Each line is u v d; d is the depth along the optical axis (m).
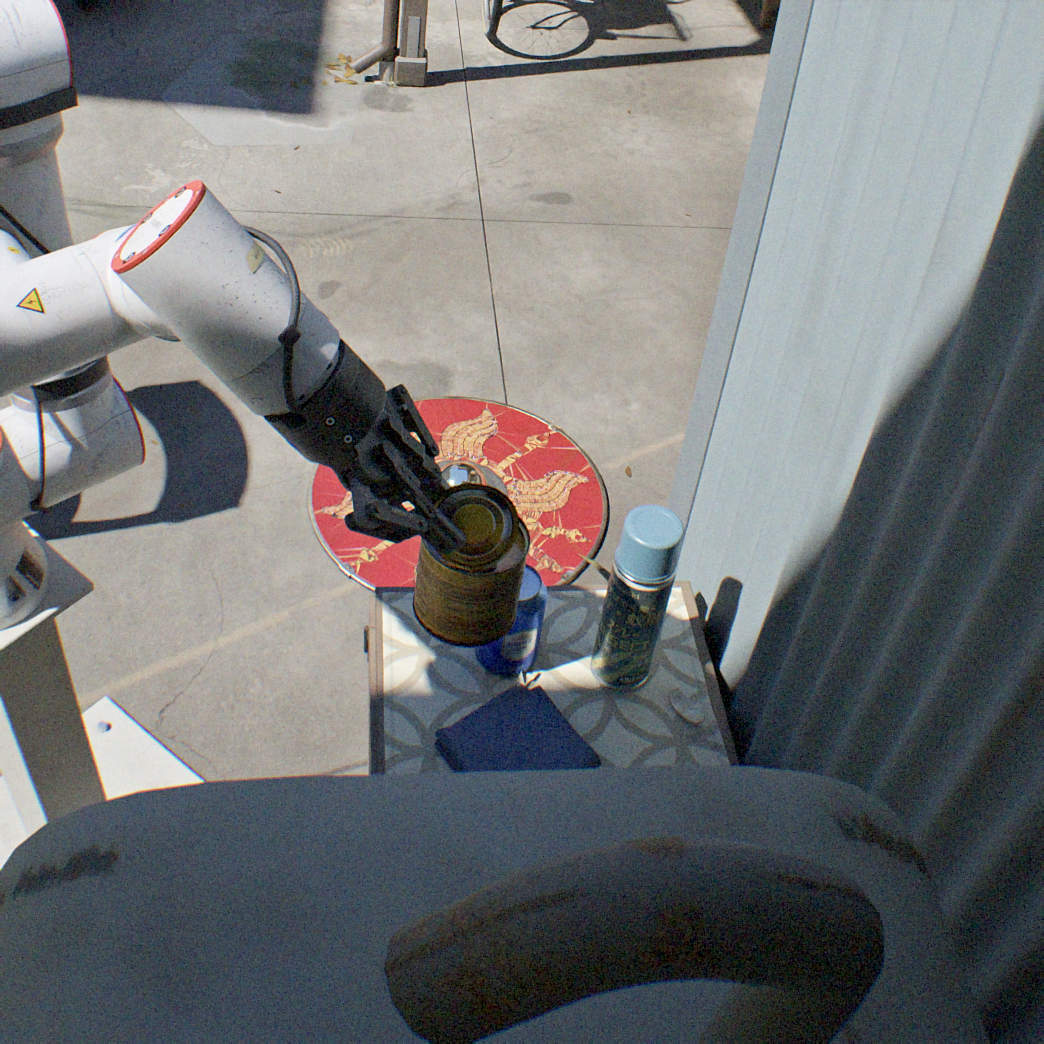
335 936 0.338
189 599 2.085
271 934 0.336
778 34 1.095
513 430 2.625
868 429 0.902
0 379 0.679
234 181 3.453
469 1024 0.184
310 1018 0.311
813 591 0.950
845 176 0.949
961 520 0.719
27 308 0.690
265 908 0.344
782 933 0.185
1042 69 0.674
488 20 4.679
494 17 4.369
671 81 4.498
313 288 3.029
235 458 2.440
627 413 2.743
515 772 0.407
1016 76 0.692
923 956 0.378
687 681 1.143
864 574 0.886
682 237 3.484
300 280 3.053
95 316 0.720
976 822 0.671
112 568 2.117
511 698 1.085
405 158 3.706
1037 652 0.610
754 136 1.157
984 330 0.714
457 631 0.834
